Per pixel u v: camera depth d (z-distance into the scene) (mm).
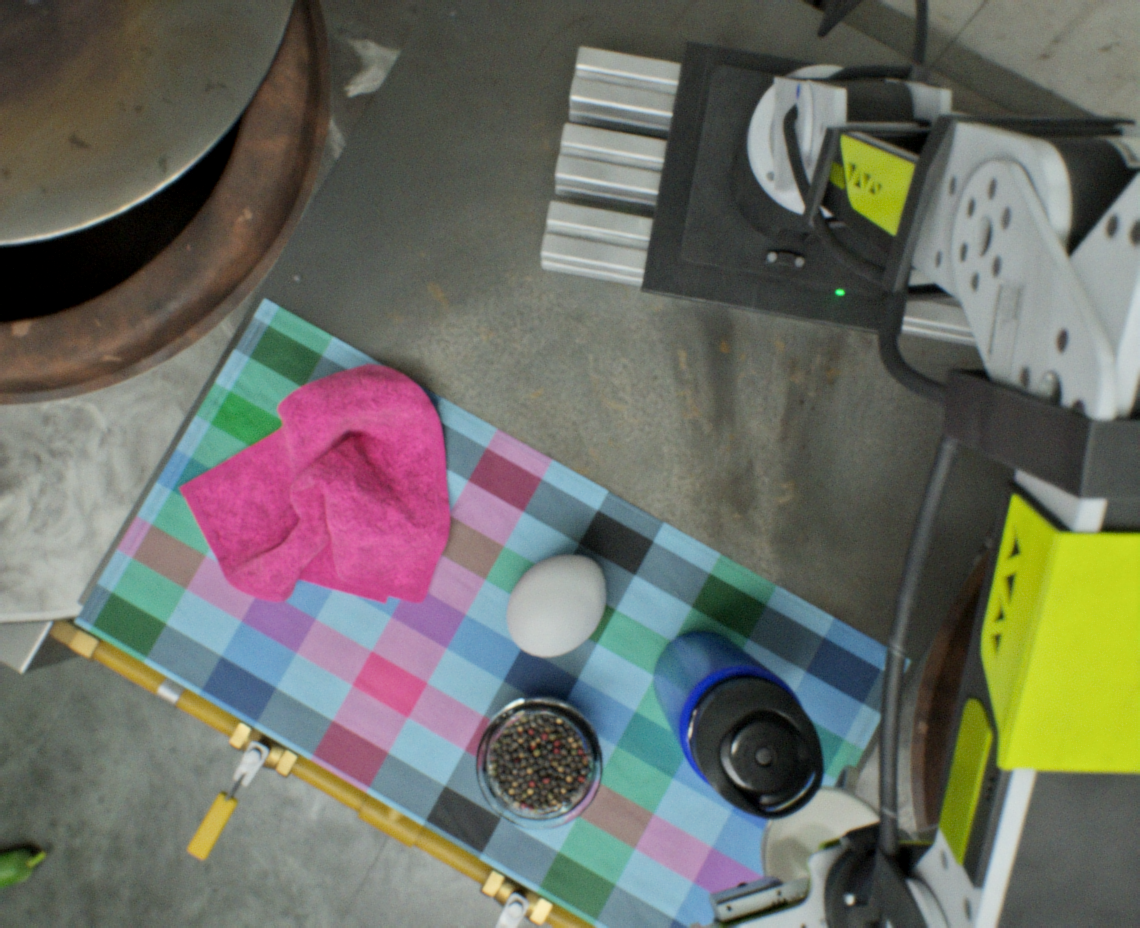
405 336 688
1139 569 231
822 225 428
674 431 681
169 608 674
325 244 693
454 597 672
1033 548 239
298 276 690
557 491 677
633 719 665
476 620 671
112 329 659
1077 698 246
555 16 704
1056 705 247
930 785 653
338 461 639
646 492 678
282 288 691
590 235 657
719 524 676
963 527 675
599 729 665
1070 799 263
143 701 1558
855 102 483
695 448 680
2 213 657
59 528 684
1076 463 219
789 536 675
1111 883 275
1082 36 727
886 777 328
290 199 688
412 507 656
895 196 348
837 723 664
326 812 1542
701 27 703
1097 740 251
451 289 690
